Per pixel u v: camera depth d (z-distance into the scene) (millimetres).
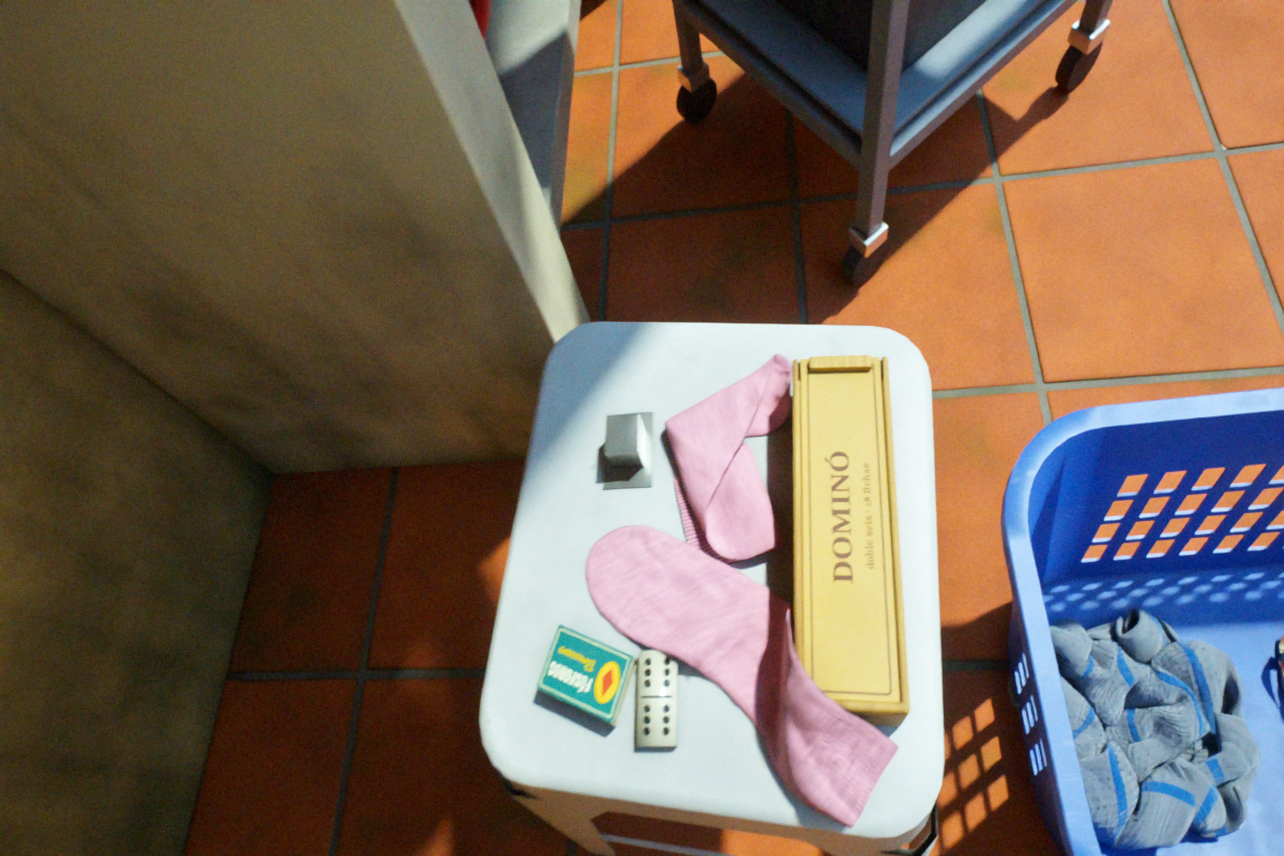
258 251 706
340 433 1004
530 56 996
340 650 991
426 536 1036
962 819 794
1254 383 924
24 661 745
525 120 949
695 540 501
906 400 516
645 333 574
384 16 506
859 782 414
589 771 456
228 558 1020
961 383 990
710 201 1182
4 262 729
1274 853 736
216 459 1007
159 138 597
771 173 1183
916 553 474
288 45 526
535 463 546
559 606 501
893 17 737
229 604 1017
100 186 642
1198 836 751
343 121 579
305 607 1024
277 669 996
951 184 1120
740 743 448
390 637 986
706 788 441
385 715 946
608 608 492
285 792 929
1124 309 991
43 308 781
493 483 1050
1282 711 781
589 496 529
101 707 824
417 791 902
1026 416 957
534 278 756
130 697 859
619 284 1148
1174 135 1084
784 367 534
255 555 1072
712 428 519
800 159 1184
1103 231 1043
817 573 439
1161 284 996
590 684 462
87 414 824
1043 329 999
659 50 1338
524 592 509
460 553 1017
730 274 1120
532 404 929
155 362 869
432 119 576
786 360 535
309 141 596
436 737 924
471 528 1029
